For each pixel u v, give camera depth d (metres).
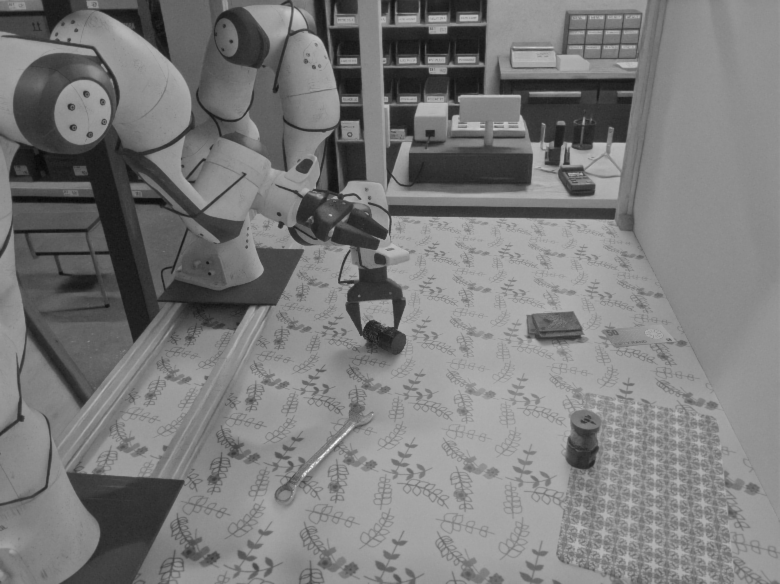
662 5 1.666
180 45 4.063
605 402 1.248
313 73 1.211
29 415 0.793
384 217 1.374
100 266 3.793
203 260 1.603
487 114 2.168
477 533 0.996
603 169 2.288
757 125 1.116
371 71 1.965
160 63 0.810
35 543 0.854
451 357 1.399
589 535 0.981
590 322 1.503
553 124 4.613
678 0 1.566
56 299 3.466
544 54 3.971
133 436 1.210
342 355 1.417
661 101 1.681
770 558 0.942
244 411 1.263
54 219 3.264
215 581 0.936
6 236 0.709
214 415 1.232
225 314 1.582
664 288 1.610
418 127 2.245
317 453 1.134
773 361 1.034
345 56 4.143
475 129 2.292
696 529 0.985
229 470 1.127
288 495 1.073
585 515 1.014
